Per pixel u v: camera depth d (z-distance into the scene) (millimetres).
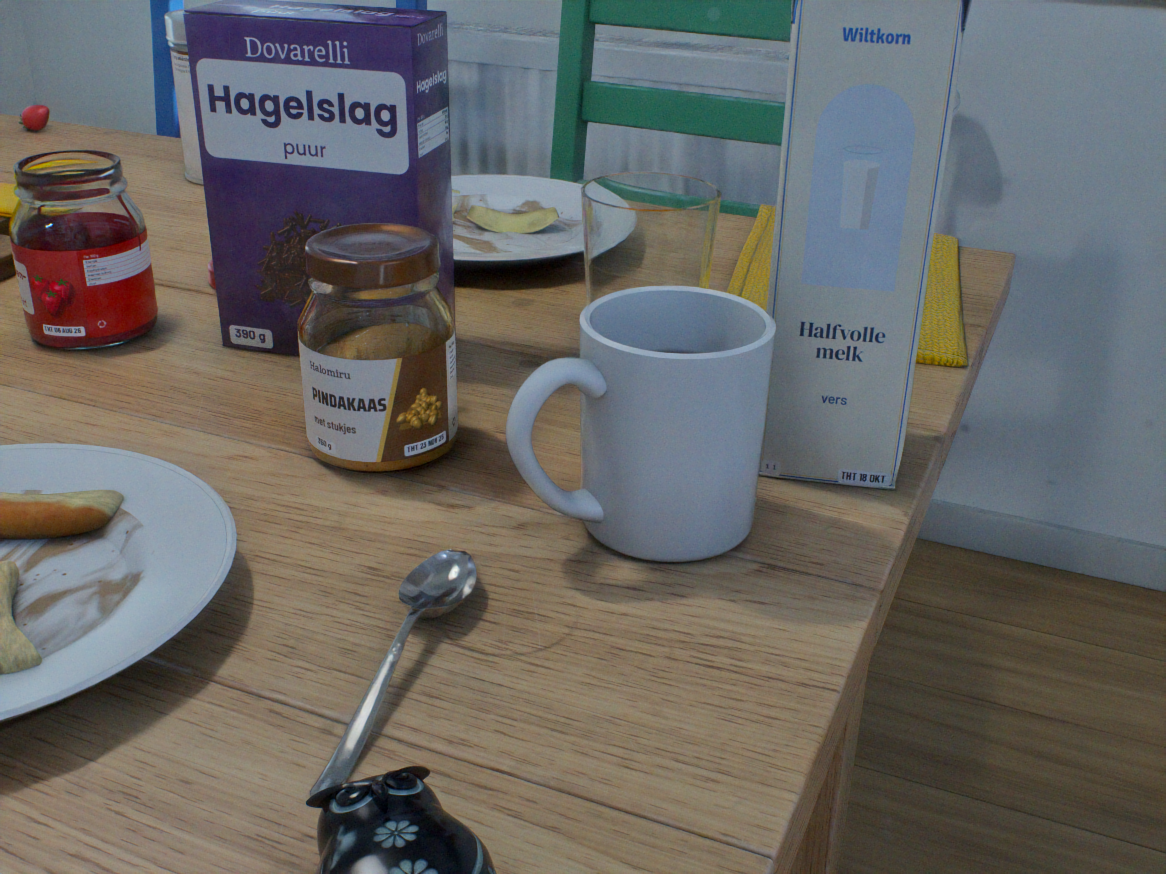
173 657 465
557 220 939
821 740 432
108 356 712
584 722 437
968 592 1874
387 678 442
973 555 1967
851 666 470
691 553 524
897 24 500
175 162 1088
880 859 1394
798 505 576
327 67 638
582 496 531
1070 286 1767
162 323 758
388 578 515
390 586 510
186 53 980
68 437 622
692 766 418
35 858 376
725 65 1733
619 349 489
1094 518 1890
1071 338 1796
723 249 905
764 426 530
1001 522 1938
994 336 1838
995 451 1908
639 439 502
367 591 507
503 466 604
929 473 610
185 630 480
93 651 440
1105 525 1887
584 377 499
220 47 648
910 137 517
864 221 536
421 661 466
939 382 703
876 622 517
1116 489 1859
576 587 512
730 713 443
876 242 539
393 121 641
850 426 578
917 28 499
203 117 668
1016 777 1517
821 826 1057
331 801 355
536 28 1924
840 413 576
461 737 429
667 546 522
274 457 607
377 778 360
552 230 918
